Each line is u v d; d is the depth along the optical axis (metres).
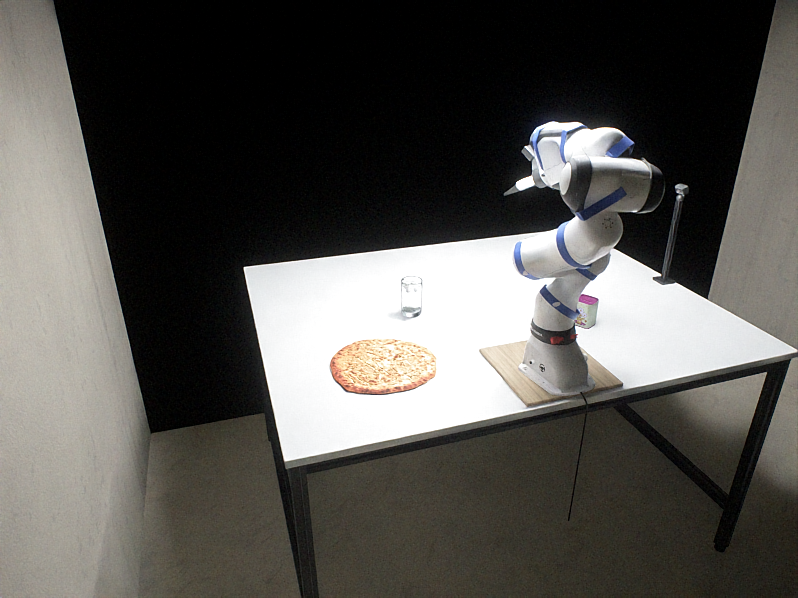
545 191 2.930
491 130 2.706
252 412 2.921
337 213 2.638
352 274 2.329
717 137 3.130
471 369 1.698
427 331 1.904
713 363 1.720
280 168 2.477
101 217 2.333
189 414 2.816
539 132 1.579
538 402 1.537
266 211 2.533
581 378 1.577
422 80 2.513
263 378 2.588
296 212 2.577
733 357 1.749
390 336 1.875
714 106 3.042
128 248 2.415
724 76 2.985
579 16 2.613
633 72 2.813
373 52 2.403
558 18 2.587
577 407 1.588
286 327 1.932
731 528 2.106
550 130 1.510
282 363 1.731
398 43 2.419
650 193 1.209
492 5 2.474
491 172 2.794
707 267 3.501
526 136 2.774
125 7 2.071
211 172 2.396
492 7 2.478
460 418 1.490
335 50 2.354
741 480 2.004
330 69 2.377
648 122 2.955
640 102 2.893
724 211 3.362
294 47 2.301
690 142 3.087
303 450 1.381
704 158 3.160
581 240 1.291
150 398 2.718
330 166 2.541
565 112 2.787
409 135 2.594
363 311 2.036
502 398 1.568
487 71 2.586
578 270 1.511
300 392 1.596
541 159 1.612
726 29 2.876
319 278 2.294
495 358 1.728
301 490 1.421
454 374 1.675
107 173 2.275
